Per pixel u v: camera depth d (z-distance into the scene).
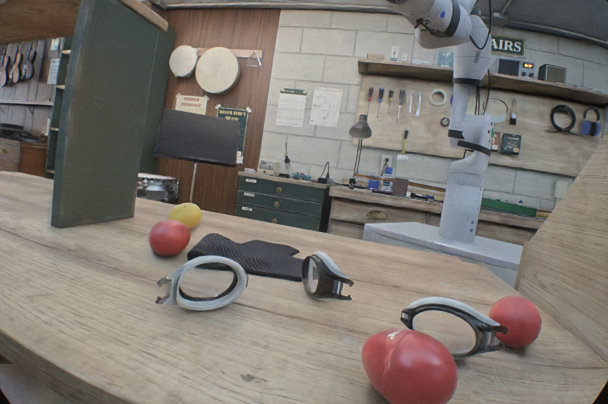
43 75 2.844
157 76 2.380
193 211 0.462
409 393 0.134
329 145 2.252
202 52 2.424
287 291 0.289
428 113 2.069
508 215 1.389
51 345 0.150
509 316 0.218
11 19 0.441
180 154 1.882
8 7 0.388
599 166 0.354
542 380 0.180
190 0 2.313
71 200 0.372
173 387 0.142
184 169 2.509
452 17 0.508
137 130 0.471
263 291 0.281
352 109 2.208
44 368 0.140
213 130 1.998
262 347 0.192
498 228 1.427
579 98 1.807
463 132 0.768
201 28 2.440
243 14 2.360
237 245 0.377
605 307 0.299
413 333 0.155
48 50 2.825
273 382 0.160
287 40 2.292
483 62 0.714
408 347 0.145
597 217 0.346
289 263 0.360
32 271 0.231
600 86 1.832
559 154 1.892
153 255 0.330
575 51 1.861
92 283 0.236
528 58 1.943
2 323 0.153
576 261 0.375
